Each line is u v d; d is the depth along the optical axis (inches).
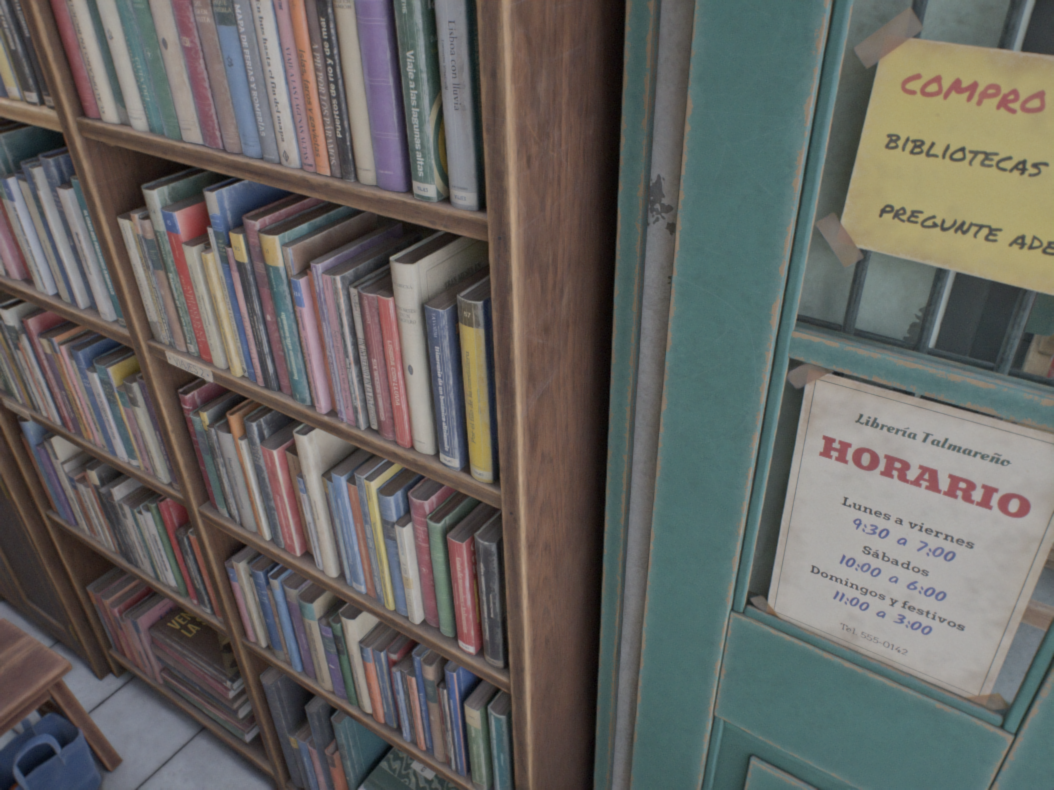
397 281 34.05
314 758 66.67
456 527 41.13
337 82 30.61
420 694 50.81
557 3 26.64
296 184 33.98
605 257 34.91
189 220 41.79
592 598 46.12
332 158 32.65
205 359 45.97
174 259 42.93
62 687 71.78
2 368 64.48
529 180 28.34
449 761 52.85
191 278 42.74
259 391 43.53
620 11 30.02
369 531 44.65
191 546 60.66
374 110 30.18
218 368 45.37
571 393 36.08
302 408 42.05
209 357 45.69
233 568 57.76
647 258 32.34
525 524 36.13
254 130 34.59
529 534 36.78
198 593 63.32
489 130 26.89
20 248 53.81
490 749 50.44
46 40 38.80
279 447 46.83
